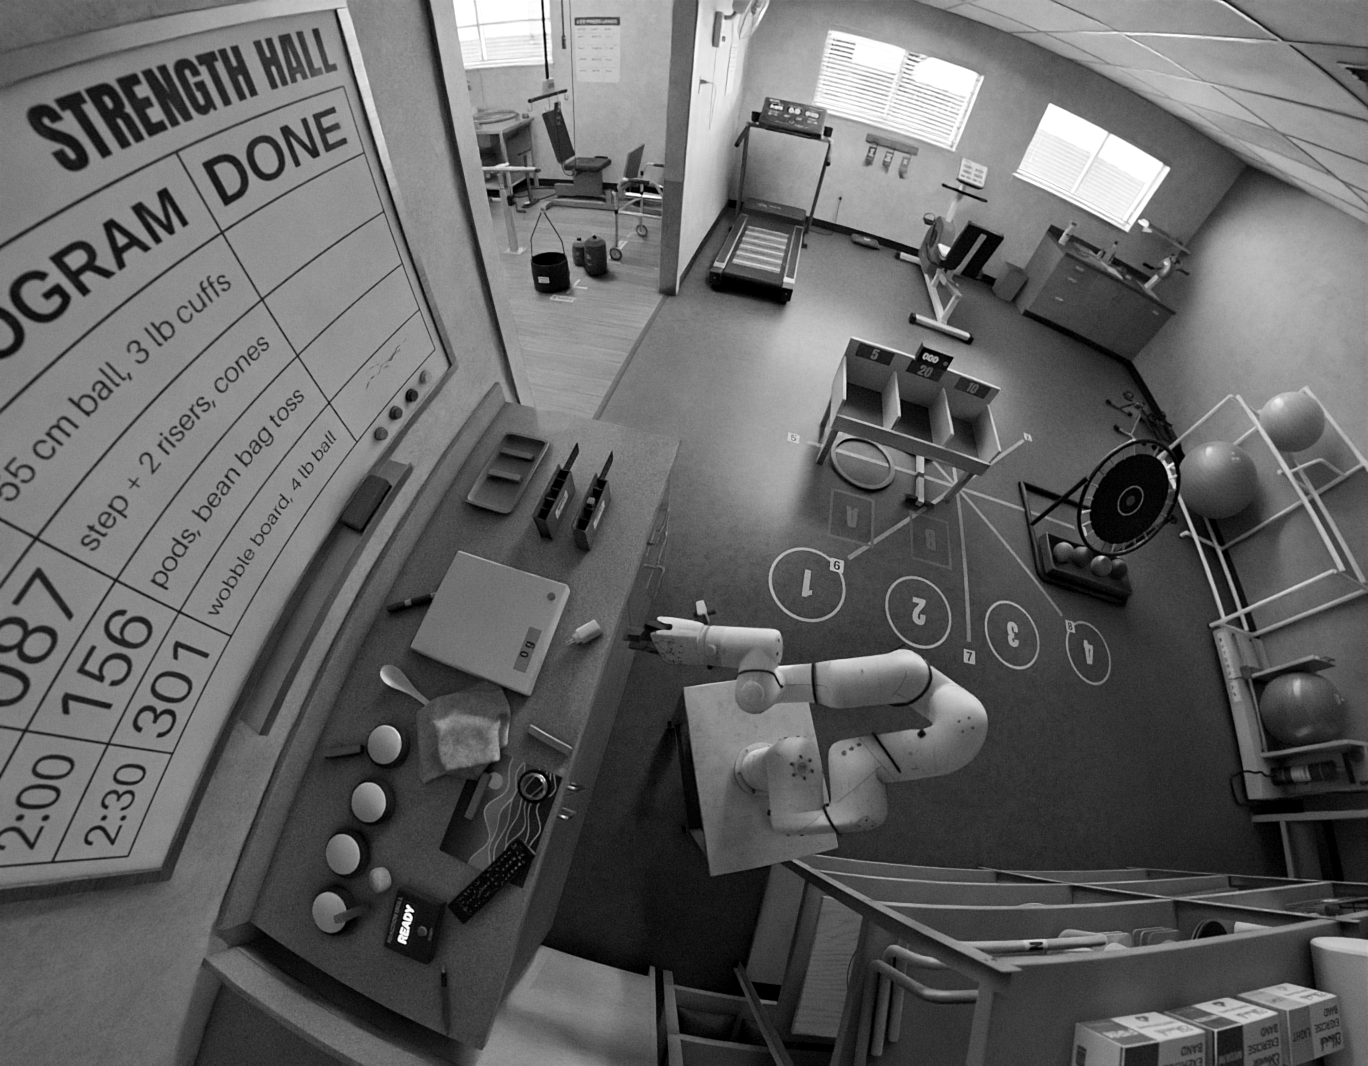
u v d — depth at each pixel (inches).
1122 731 67.41
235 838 21.32
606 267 130.42
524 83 136.16
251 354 18.56
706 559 81.48
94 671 12.14
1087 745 66.05
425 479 41.01
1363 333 52.46
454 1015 20.75
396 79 20.06
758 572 80.97
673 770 62.42
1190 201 99.60
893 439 82.55
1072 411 121.53
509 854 27.22
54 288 8.13
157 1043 11.95
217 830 19.83
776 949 45.95
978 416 87.20
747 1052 30.35
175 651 16.80
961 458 80.95
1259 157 63.77
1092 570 84.63
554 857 38.11
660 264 118.12
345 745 30.09
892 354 82.26
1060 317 145.63
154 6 6.97
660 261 117.27
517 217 155.56
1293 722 52.85
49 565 9.99
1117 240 125.45
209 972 17.04
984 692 71.44
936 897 38.05
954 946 17.00
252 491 21.04
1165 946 13.85
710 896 53.00
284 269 18.68
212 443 17.60
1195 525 101.93
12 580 8.53
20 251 6.62
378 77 18.78
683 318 120.21
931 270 145.59
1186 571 91.31
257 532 21.98
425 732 31.72
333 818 26.86
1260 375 84.60
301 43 12.86
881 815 23.53
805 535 85.91
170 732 16.37
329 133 17.30
